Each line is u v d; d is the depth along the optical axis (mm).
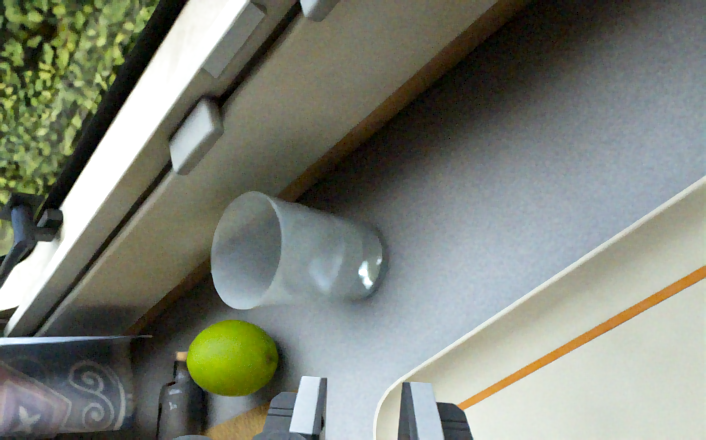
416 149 364
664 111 258
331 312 424
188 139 340
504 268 318
